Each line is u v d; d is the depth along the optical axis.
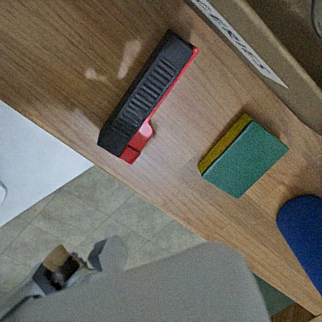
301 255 0.304
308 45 0.251
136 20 0.230
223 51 0.250
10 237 1.517
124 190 1.435
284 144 0.283
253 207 0.353
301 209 0.328
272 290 0.598
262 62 0.181
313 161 0.325
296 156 0.319
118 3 0.222
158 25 0.234
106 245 0.156
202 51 0.248
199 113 0.279
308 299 0.478
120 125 0.242
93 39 0.234
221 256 0.093
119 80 0.254
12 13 0.218
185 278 0.092
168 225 1.595
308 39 0.248
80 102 0.261
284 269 0.427
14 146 0.456
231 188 0.302
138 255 1.697
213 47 0.248
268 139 0.275
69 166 0.486
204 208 0.345
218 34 0.232
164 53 0.216
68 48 0.236
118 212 1.506
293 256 0.413
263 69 0.201
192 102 0.272
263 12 0.233
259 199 0.347
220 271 0.087
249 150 0.279
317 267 0.279
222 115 0.283
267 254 0.404
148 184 0.318
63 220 1.494
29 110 0.259
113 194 1.441
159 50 0.217
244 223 0.366
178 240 1.667
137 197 1.468
